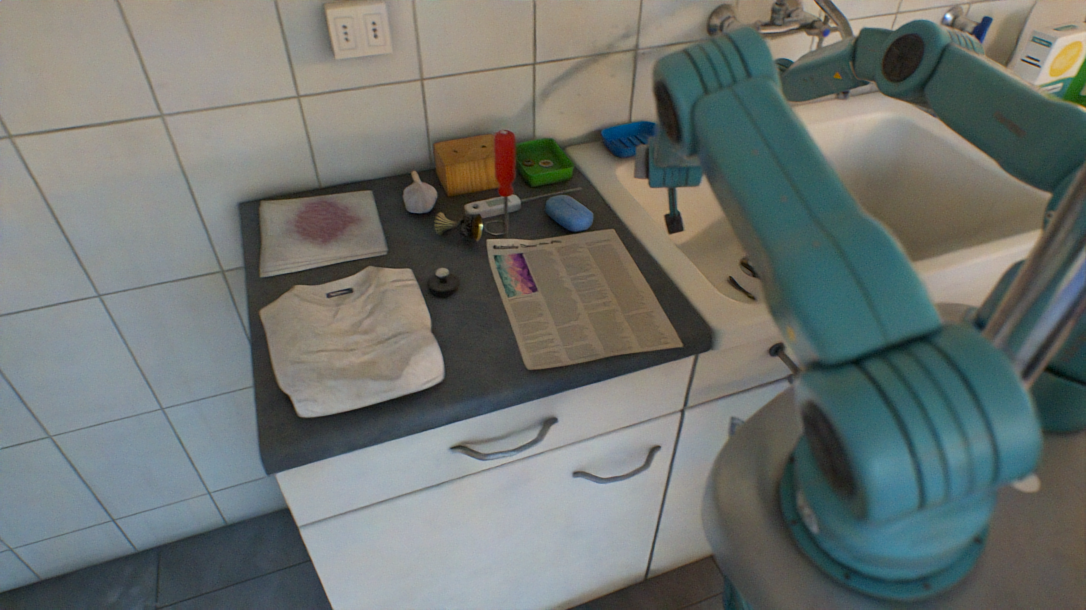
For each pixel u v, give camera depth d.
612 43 1.229
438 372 0.841
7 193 1.027
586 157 1.292
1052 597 0.524
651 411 1.046
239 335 1.338
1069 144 0.643
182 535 1.642
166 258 1.183
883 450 0.393
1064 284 0.491
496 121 1.244
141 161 1.067
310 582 1.570
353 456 0.865
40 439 1.326
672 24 1.248
